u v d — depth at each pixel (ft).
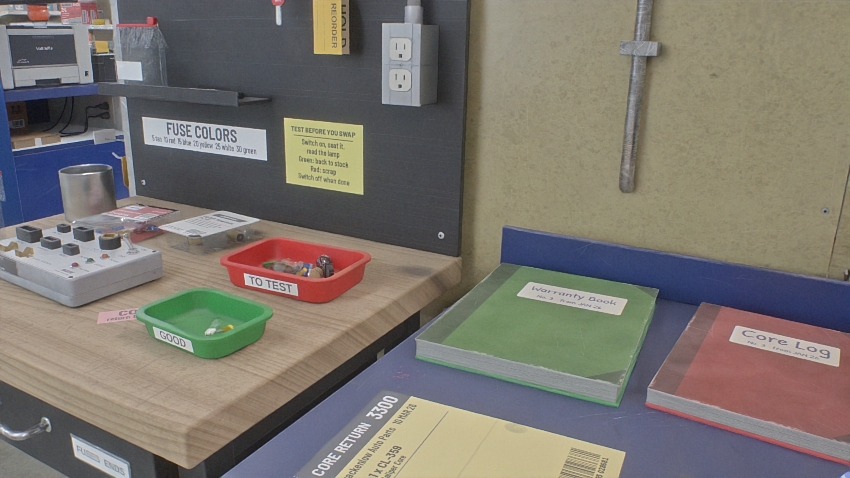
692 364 2.039
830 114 2.346
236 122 3.608
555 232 2.984
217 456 2.071
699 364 2.039
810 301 2.424
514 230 2.943
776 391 1.885
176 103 3.798
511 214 3.067
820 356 2.099
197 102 3.370
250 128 3.568
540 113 2.876
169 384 1.976
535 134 2.912
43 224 3.541
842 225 2.417
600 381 1.905
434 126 3.026
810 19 2.300
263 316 2.227
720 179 2.587
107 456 2.184
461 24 2.836
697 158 2.609
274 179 3.579
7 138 6.893
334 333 2.340
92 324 2.360
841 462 1.652
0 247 2.732
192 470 2.063
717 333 2.257
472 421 1.820
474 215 3.162
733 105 2.496
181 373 2.042
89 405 1.956
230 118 3.622
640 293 2.564
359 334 2.457
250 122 3.559
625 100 2.688
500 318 2.316
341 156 3.321
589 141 2.803
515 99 2.915
